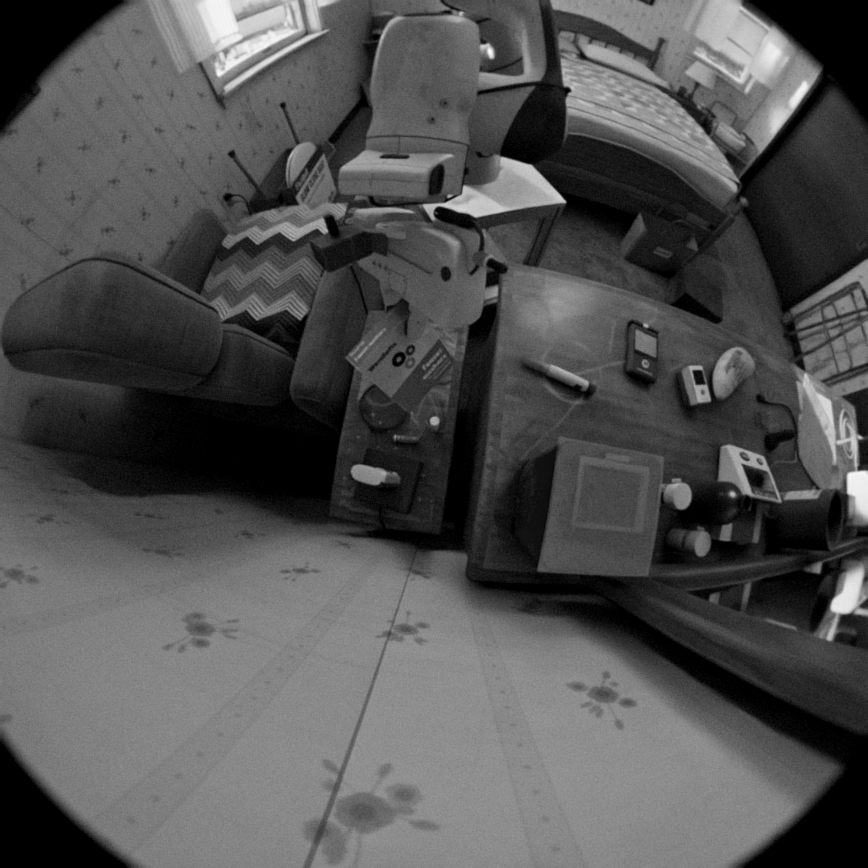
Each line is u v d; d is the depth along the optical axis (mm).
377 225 245
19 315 150
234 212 994
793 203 909
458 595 329
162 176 555
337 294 629
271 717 94
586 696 136
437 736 105
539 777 75
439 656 189
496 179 686
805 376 400
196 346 343
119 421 692
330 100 1257
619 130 788
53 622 62
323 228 781
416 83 131
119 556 181
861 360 644
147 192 532
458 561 499
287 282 742
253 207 1076
